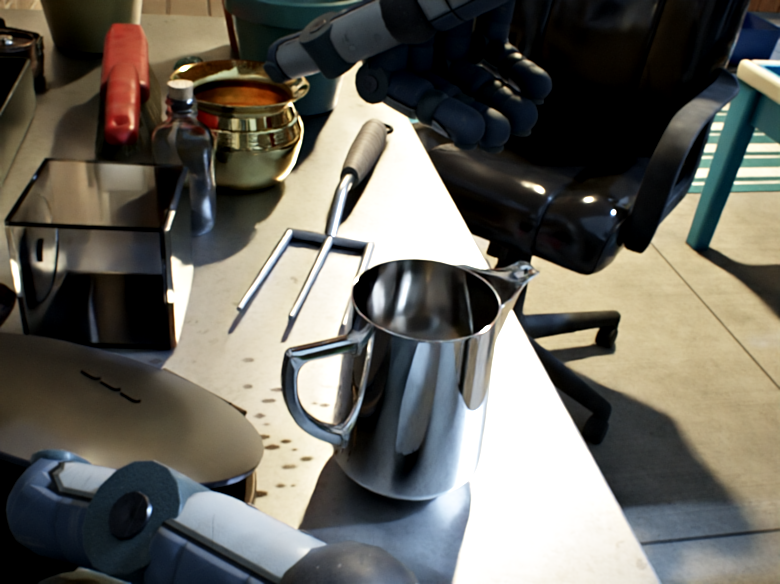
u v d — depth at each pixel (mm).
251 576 109
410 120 3168
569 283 2284
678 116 1468
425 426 352
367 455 366
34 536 129
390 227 607
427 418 350
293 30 706
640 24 1687
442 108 306
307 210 617
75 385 333
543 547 373
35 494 130
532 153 1722
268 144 602
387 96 315
